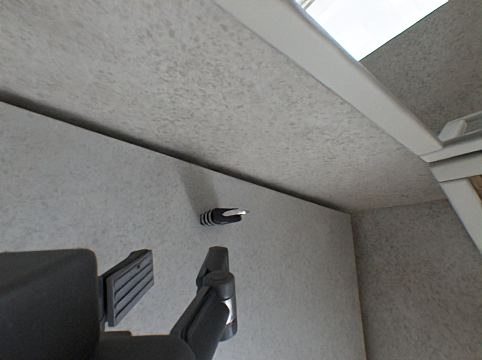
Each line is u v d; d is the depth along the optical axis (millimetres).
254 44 177
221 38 174
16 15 170
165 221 302
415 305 451
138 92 237
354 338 449
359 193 468
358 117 247
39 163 243
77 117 289
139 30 173
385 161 334
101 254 252
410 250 482
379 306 499
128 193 285
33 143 245
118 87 232
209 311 90
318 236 471
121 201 278
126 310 122
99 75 219
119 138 331
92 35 180
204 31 170
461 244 423
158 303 270
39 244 225
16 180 229
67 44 190
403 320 459
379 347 479
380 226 543
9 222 218
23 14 169
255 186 409
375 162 339
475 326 382
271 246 393
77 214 249
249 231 375
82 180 261
